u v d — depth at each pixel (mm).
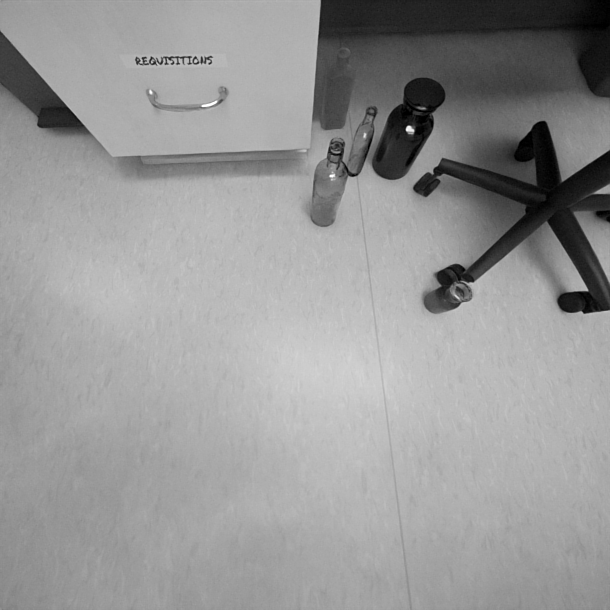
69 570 493
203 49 396
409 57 815
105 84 438
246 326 607
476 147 731
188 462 538
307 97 476
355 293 626
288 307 618
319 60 813
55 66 409
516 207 683
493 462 537
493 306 618
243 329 606
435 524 510
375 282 633
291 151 709
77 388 574
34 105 706
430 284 632
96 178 708
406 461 537
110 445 546
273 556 498
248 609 478
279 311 616
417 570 492
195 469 535
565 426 553
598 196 558
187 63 413
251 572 492
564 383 575
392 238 662
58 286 632
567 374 579
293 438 548
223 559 497
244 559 497
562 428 552
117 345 597
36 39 375
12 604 481
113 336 602
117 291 629
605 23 849
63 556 499
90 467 536
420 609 478
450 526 509
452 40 833
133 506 519
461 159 721
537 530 507
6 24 357
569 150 727
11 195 696
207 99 471
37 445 546
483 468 534
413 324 608
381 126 749
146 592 485
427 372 581
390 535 506
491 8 806
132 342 599
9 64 607
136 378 579
